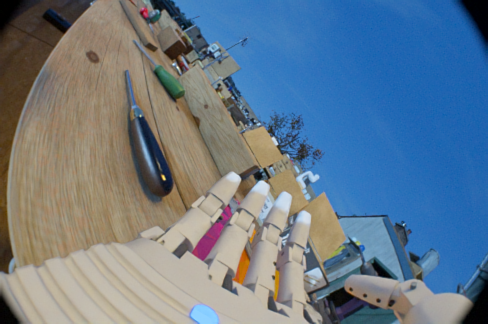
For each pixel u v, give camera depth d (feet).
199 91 1.274
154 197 0.463
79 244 0.176
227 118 1.159
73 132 0.261
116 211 0.307
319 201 1.641
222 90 6.531
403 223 11.414
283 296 0.171
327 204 1.646
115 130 0.423
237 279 0.568
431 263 3.331
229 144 1.130
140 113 0.504
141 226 0.355
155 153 0.453
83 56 0.332
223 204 0.277
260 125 20.062
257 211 0.298
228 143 1.133
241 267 0.656
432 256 3.509
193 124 1.173
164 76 0.933
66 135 0.237
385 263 6.333
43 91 0.170
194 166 0.842
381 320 2.703
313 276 1.013
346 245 11.064
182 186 0.644
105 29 0.502
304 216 0.334
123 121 0.478
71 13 1.852
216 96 1.220
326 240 1.486
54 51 0.191
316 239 1.475
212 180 0.957
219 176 1.097
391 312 2.668
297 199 1.581
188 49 2.708
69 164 0.227
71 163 0.234
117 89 0.501
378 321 2.774
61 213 0.168
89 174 0.276
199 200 0.253
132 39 0.808
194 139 1.040
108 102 0.429
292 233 0.303
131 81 0.625
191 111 1.269
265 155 1.697
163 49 1.417
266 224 0.308
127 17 0.857
